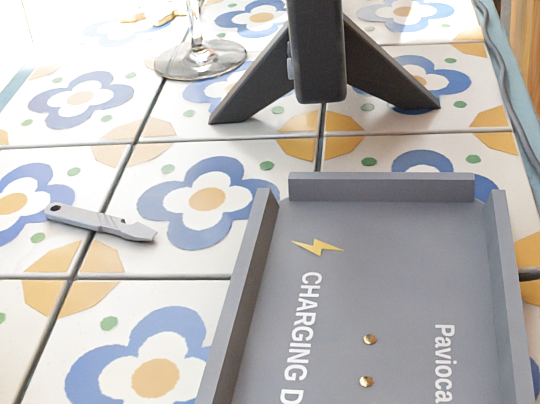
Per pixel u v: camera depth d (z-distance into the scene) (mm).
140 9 703
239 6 708
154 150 506
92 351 359
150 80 596
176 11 700
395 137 489
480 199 425
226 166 480
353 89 547
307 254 380
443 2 669
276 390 311
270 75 502
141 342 361
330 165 470
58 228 445
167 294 388
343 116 516
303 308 349
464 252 369
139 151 507
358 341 329
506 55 579
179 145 509
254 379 317
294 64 425
